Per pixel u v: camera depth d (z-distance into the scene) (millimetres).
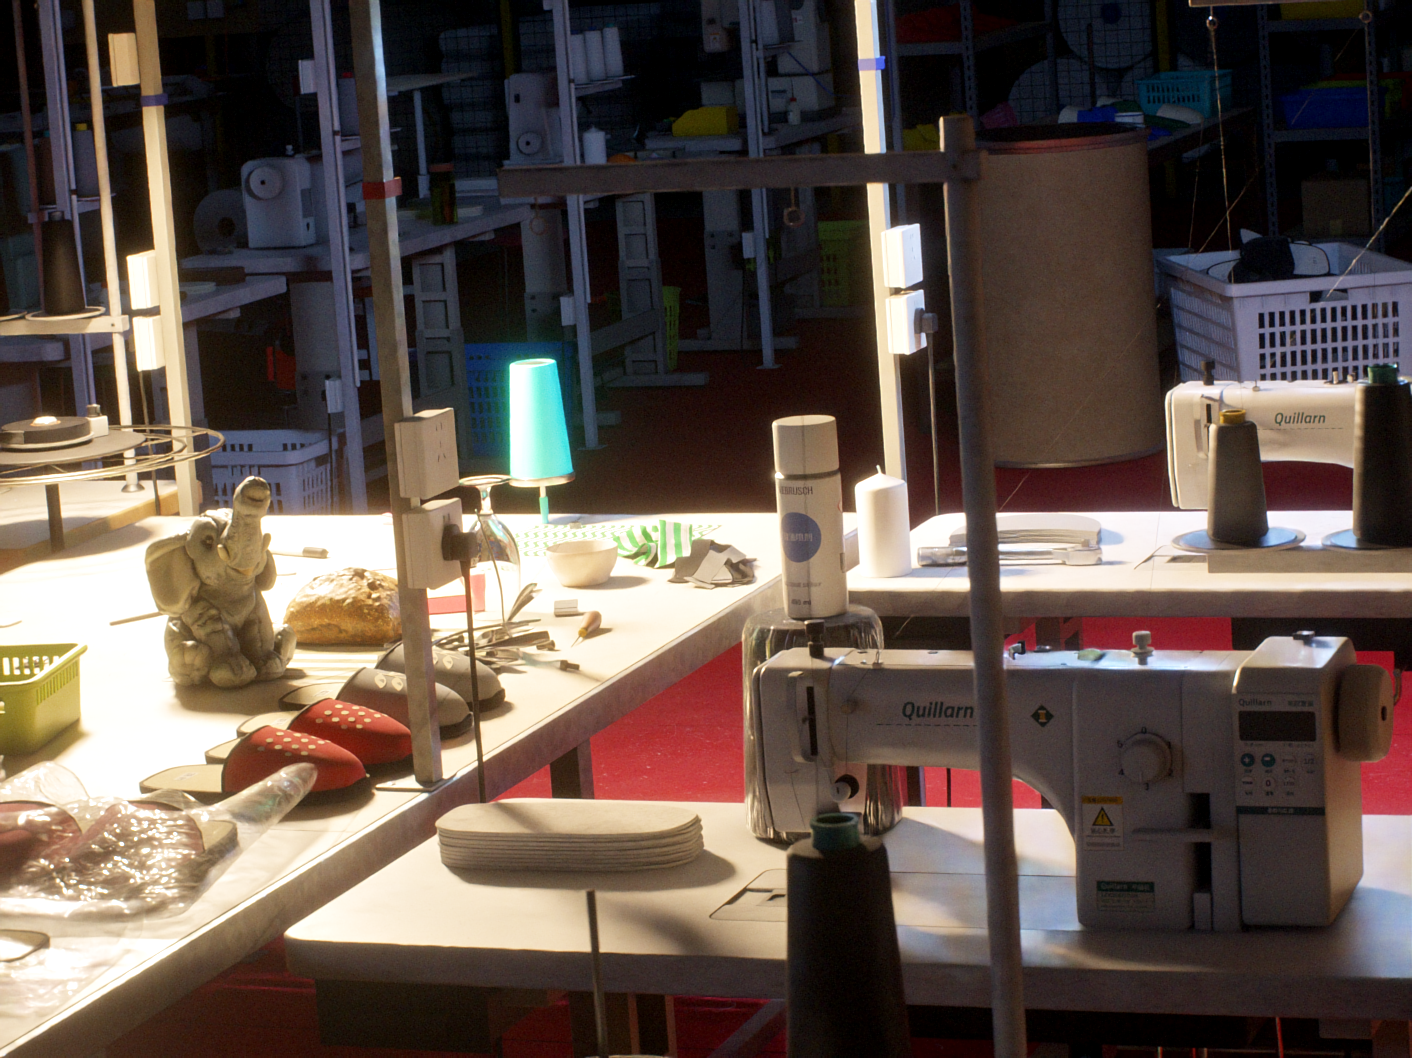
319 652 4998
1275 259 10689
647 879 3833
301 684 4814
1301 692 3440
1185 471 5195
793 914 2151
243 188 10435
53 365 8846
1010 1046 2136
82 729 4643
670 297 13039
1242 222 16457
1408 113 15228
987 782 2111
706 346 13442
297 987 6189
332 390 9966
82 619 5339
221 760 4374
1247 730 3461
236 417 11507
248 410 11468
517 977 3625
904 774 5793
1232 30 18032
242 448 11531
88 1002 3505
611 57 11994
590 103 19278
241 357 11351
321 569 5591
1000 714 2104
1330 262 11130
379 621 4999
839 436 11417
